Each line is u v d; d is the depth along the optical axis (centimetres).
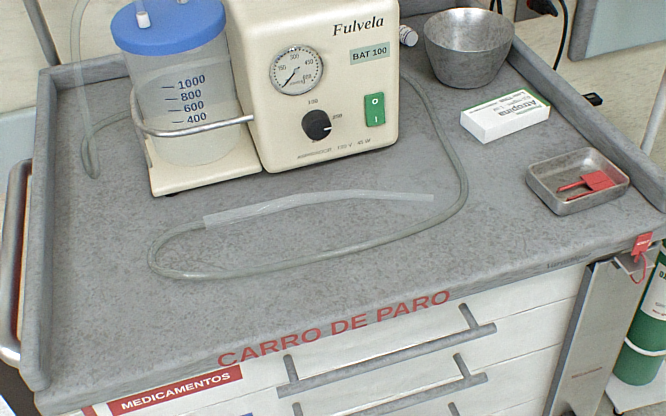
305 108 71.9
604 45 127.5
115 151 84.3
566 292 76.9
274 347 62.4
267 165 75.9
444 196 73.8
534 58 87.4
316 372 72.3
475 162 77.8
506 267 65.7
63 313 65.0
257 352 62.1
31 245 67.5
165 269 68.5
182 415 70.3
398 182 76.1
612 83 138.4
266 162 75.6
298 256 68.5
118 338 62.3
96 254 70.8
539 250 66.9
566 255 66.9
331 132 75.1
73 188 79.3
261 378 70.0
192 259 69.3
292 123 72.7
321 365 71.8
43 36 92.9
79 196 78.1
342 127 75.1
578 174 74.5
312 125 71.4
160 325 63.1
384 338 72.0
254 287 65.8
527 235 68.5
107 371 59.6
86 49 101.1
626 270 68.1
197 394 68.5
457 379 82.4
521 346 81.9
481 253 67.1
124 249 71.0
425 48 98.0
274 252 69.2
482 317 75.0
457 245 68.1
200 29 67.1
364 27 67.7
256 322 62.6
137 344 61.6
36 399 58.2
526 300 75.5
